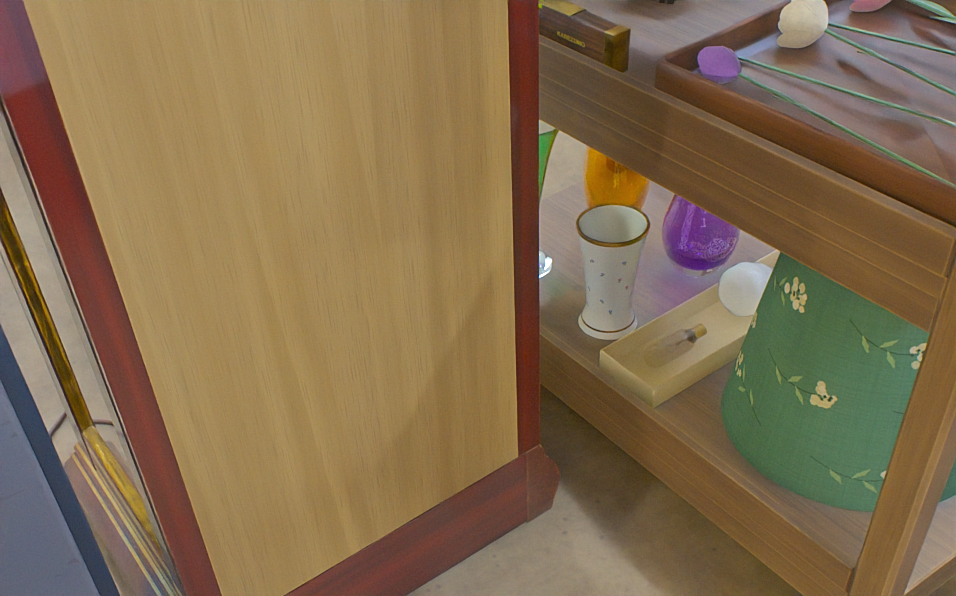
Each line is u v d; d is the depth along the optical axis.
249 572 0.949
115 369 0.750
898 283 0.706
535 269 0.942
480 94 0.799
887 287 0.715
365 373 0.894
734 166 0.782
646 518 1.145
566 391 1.147
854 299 0.850
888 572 0.828
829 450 0.926
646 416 1.027
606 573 1.099
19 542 0.742
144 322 0.742
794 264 0.897
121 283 0.715
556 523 1.156
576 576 1.101
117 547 1.115
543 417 1.276
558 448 1.236
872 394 0.881
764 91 0.851
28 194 0.678
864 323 0.854
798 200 0.743
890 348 0.855
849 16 0.925
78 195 0.664
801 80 0.856
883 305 0.725
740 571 1.080
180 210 0.710
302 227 0.774
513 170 0.861
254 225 0.750
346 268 0.819
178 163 0.690
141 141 0.668
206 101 0.677
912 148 0.766
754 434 0.986
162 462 0.822
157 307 0.742
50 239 0.683
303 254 0.788
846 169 0.750
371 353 0.885
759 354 0.962
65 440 1.356
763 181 0.764
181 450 0.826
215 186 0.715
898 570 0.824
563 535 1.142
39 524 0.744
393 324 0.881
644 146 0.863
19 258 0.957
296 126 0.725
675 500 1.158
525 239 0.914
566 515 1.162
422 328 0.903
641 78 0.906
